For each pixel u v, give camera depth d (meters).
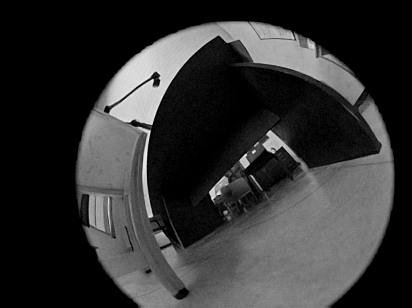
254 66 0.135
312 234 0.094
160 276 0.052
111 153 0.111
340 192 0.102
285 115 0.341
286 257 0.090
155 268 0.058
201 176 0.861
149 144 0.341
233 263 0.151
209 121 0.501
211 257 0.234
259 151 1.373
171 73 0.577
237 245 0.252
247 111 0.532
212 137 0.650
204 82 0.246
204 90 0.290
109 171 0.132
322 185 0.205
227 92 0.361
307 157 0.505
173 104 0.265
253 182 3.230
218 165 0.716
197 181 0.911
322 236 0.072
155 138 0.346
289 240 0.127
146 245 0.078
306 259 0.059
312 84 0.072
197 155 0.724
